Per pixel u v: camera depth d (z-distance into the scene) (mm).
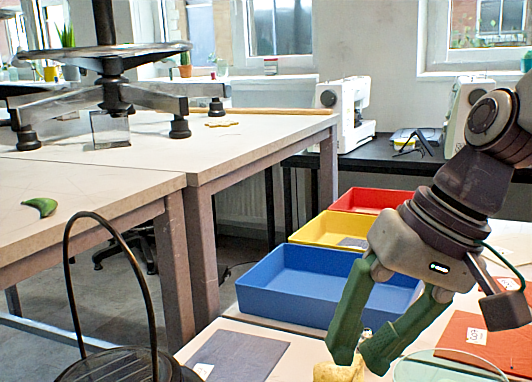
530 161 383
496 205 394
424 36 2601
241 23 3085
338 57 2689
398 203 1445
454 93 2062
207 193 945
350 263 1057
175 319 949
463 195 387
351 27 2617
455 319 891
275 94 3065
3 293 2828
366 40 2600
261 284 1036
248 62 3132
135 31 3269
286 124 1351
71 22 3618
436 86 2503
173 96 1216
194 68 3349
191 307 968
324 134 1436
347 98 2143
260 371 782
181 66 3237
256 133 1245
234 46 3174
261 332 895
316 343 854
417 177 2663
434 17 2610
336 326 448
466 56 2567
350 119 2192
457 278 418
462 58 2578
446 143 1963
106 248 3084
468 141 395
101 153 1113
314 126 1333
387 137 2497
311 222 1242
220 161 975
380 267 416
